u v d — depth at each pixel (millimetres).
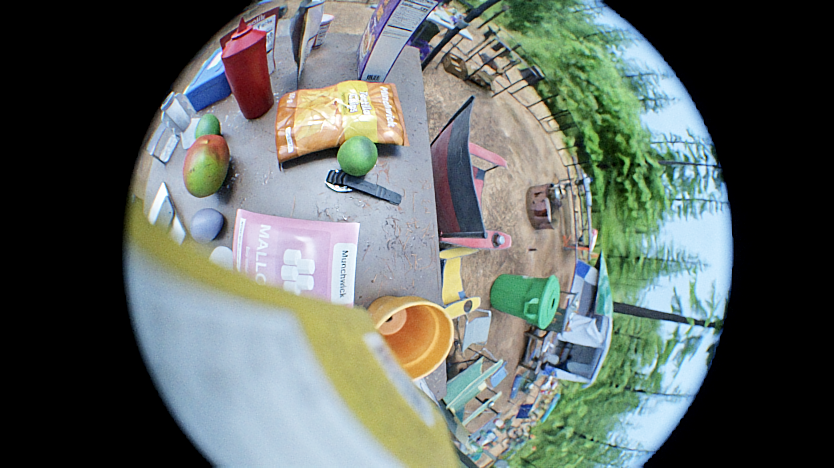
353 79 251
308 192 247
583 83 2493
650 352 3368
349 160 207
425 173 367
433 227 383
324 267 217
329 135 211
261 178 194
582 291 4204
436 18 608
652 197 2985
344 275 249
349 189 276
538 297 1422
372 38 147
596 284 3892
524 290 1605
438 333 280
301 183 238
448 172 643
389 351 72
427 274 379
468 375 1426
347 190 275
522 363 2678
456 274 1383
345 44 206
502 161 1105
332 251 228
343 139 230
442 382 421
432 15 581
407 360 262
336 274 234
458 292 1370
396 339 313
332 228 233
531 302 1423
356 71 249
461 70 1522
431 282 385
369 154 216
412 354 275
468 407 2041
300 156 230
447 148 651
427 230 375
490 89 1924
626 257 5762
